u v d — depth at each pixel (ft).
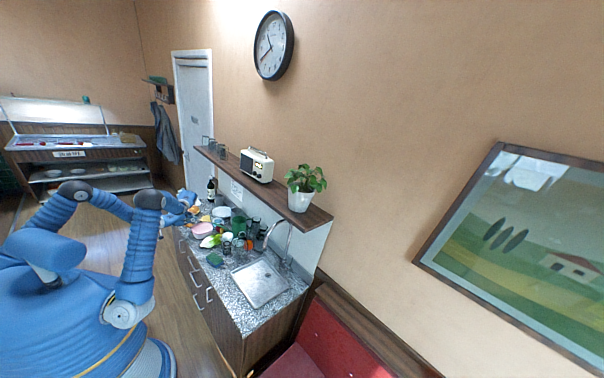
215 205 6.123
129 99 10.568
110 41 9.179
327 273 3.817
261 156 3.830
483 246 1.972
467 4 1.713
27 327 1.942
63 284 2.480
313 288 4.234
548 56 1.480
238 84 4.527
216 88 5.327
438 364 2.639
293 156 3.750
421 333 2.711
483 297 2.070
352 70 2.565
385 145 2.482
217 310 4.201
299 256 4.182
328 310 3.478
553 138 1.549
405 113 2.243
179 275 7.109
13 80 8.006
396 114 2.312
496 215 1.851
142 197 2.484
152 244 2.585
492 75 1.703
